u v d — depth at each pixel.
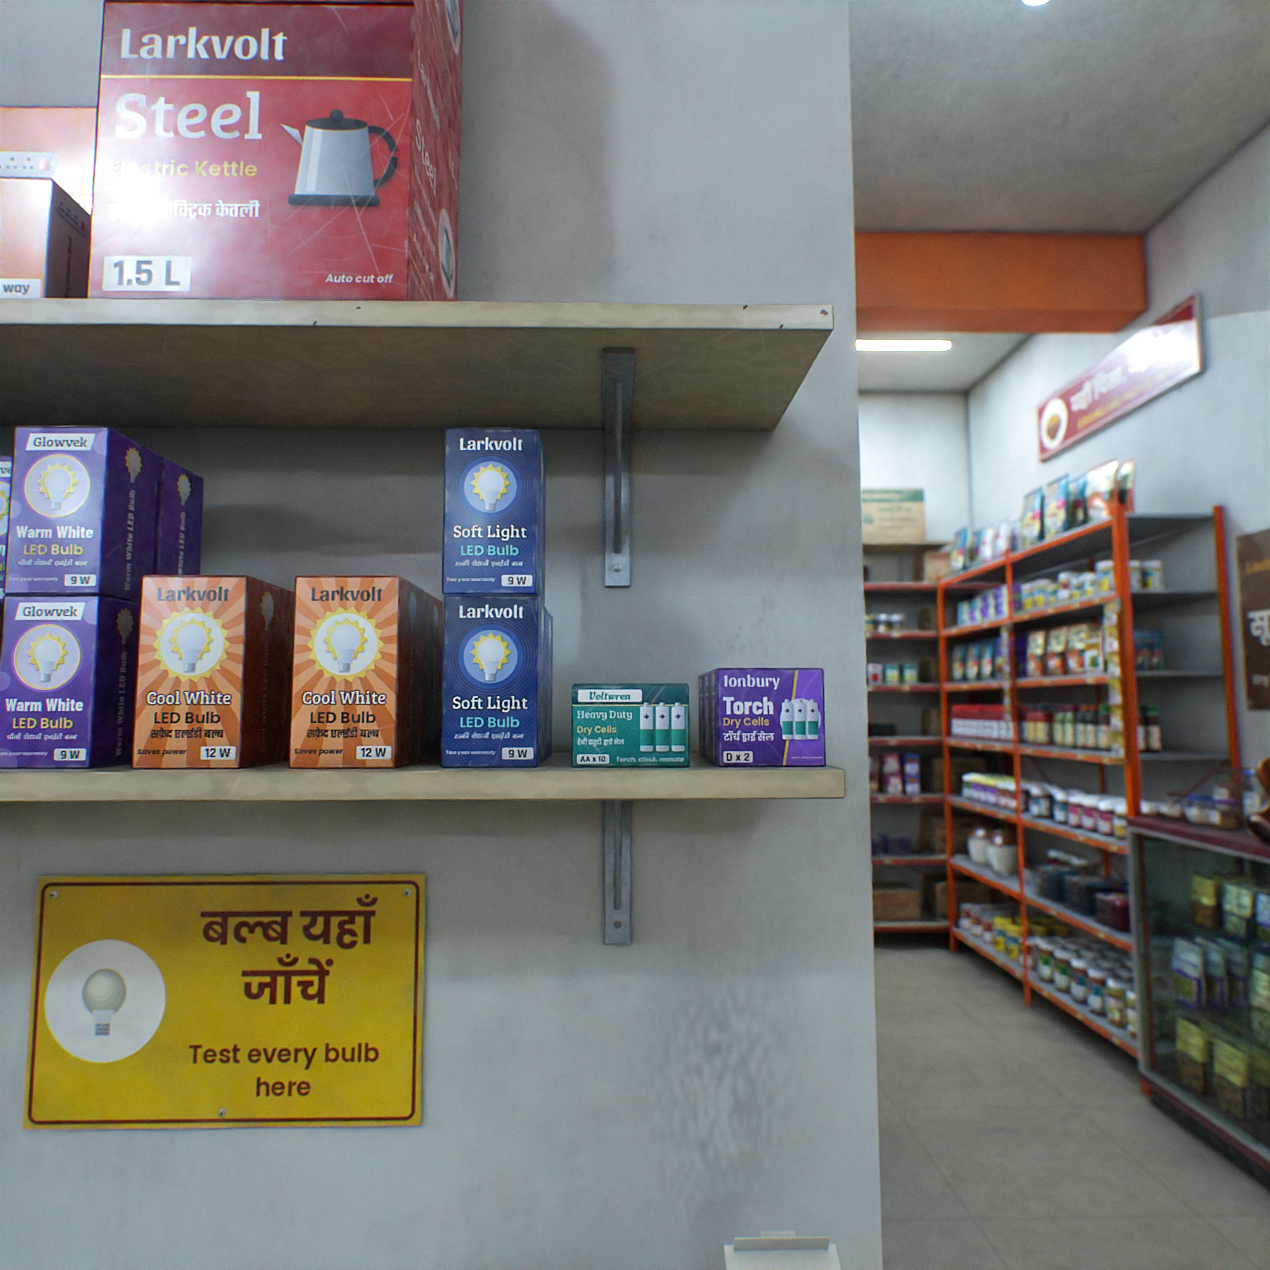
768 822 0.711
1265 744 2.874
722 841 0.709
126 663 0.572
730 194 0.761
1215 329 3.113
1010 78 2.655
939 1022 3.550
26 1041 0.683
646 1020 0.694
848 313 0.753
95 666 0.538
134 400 0.666
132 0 0.566
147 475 0.597
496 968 0.696
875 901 4.672
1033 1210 2.228
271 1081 0.680
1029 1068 3.099
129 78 0.561
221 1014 0.684
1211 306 3.134
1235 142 2.959
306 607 0.539
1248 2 2.369
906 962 4.380
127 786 0.508
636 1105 0.688
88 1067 0.678
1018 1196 2.292
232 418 0.708
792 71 0.773
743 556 0.731
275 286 0.549
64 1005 0.682
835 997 0.699
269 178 0.555
